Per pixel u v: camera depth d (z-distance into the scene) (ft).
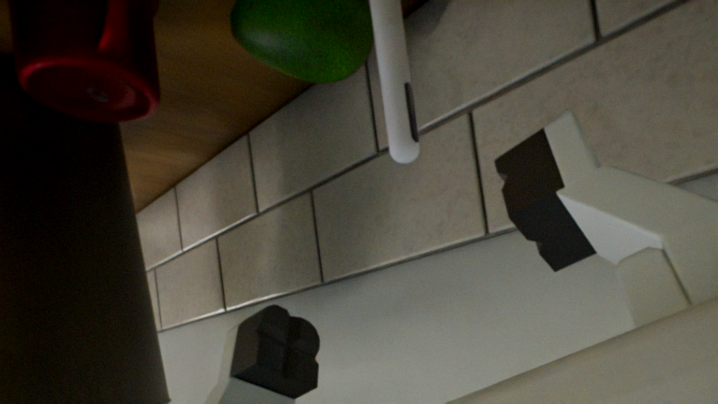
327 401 1.636
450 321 1.283
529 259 1.125
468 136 1.178
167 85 1.455
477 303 1.225
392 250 1.362
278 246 1.714
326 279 1.556
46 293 1.164
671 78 0.889
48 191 1.228
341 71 1.132
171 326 2.319
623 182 0.202
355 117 1.426
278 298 1.778
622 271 0.182
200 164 2.039
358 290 1.505
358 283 1.503
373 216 1.402
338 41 1.067
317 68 1.104
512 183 0.248
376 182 1.386
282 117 1.654
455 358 1.280
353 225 1.459
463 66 1.173
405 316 1.385
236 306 1.923
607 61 0.959
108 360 1.249
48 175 1.238
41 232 1.191
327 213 1.533
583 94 0.994
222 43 1.301
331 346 1.605
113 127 1.496
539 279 1.112
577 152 0.228
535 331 1.127
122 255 1.389
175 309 2.274
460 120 1.190
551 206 0.235
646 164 0.925
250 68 1.427
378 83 1.357
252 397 0.356
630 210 0.193
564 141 0.236
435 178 1.250
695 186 0.900
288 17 1.027
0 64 1.232
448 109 1.209
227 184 1.909
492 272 1.191
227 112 1.655
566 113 0.245
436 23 1.217
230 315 2.014
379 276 1.443
